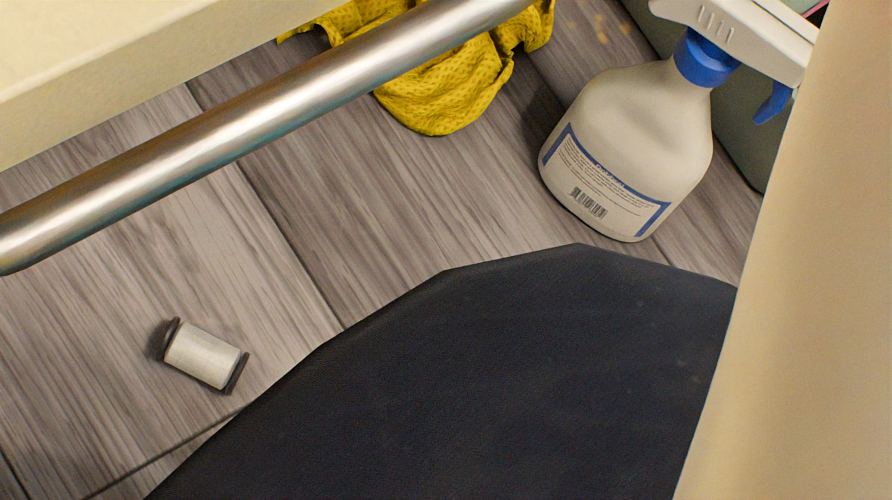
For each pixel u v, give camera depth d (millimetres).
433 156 1085
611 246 1092
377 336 510
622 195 1045
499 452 493
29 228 276
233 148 291
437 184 1078
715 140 1138
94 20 222
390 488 483
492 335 509
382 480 484
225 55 246
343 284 1040
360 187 1065
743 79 1077
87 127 239
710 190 1124
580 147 1039
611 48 1144
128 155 285
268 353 1014
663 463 502
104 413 979
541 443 496
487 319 512
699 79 946
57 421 971
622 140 1012
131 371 991
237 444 489
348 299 1038
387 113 1087
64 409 974
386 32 304
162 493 488
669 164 1010
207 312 1014
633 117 999
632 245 1096
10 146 229
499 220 1080
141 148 286
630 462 500
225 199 1041
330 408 493
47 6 221
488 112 1105
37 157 1022
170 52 234
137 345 997
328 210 1055
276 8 242
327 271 1041
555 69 1128
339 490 481
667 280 535
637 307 523
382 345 508
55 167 1023
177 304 1011
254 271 1030
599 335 516
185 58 238
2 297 988
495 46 1115
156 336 1002
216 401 997
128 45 224
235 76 1071
